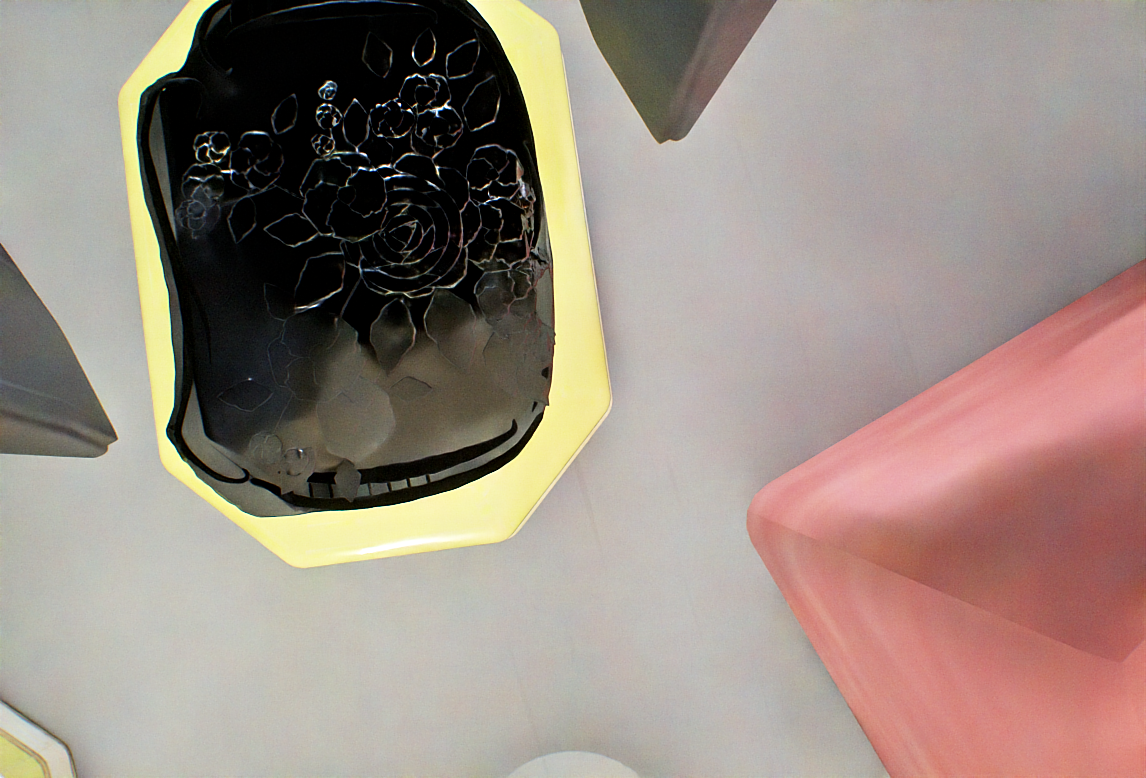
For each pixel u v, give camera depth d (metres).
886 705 0.126
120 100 0.148
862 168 0.180
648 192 0.180
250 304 0.146
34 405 0.106
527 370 0.145
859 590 0.102
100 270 0.180
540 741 0.178
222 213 0.146
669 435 0.179
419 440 0.145
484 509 0.145
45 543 0.179
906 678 0.101
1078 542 0.065
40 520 0.179
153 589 0.179
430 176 0.146
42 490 0.179
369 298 0.146
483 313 0.145
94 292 0.180
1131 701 0.053
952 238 0.180
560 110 0.148
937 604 0.079
